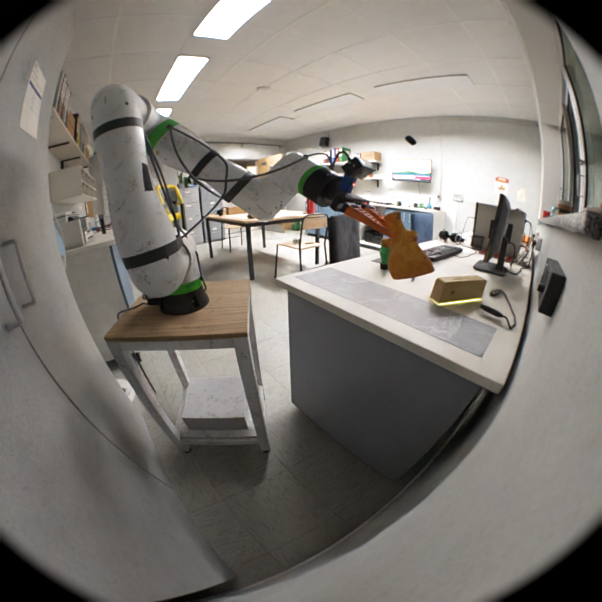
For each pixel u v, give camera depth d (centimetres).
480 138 233.1
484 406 50.8
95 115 25.4
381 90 210.9
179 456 80.8
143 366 137.6
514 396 25.2
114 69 102.8
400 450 58.9
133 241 37.9
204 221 473.1
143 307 68.5
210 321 61.3
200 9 56.1
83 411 35.8
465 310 57.9
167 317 62.9
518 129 177.9
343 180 51.1
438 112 250.1
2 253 20.7
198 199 446.5
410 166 333.2
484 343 43.2
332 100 265.5
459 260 105.7
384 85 194.7
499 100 144.6
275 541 46.4
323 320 72.1
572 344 12.3
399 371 53.7
